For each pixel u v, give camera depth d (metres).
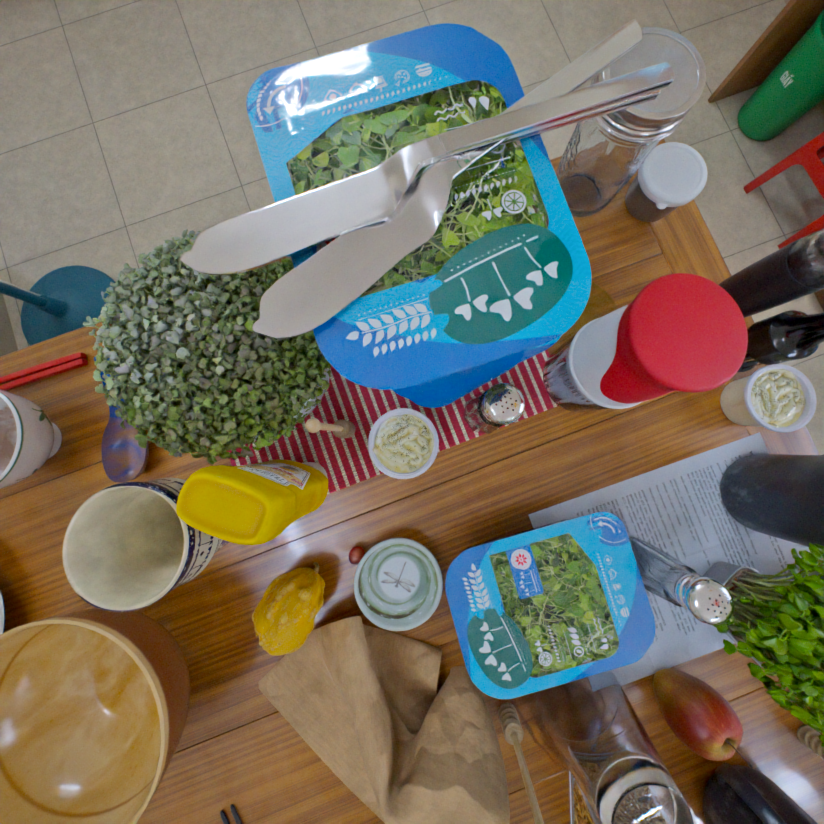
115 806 0.260
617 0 1.242
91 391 0.346
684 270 0.358
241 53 1.224
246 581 0.328
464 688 0.297
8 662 0.268
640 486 0.335
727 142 1.187
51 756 0.280
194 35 1.232
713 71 1.213
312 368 0.244
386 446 0.303
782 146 1.185
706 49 1.222
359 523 0.333
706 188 1.170
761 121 1.128
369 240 0.139
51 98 1.209
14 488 0.337
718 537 0.330
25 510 0.335
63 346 0.351
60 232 1.160
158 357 0.238
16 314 1.132
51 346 0.351
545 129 0.149
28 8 1.244
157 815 0.309
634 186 0.344
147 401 0.220
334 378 0.344
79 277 1.106
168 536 0.260
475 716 0.278
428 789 0.229
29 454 0.293
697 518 0.332
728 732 0.258
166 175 1.179
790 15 0.960
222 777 0.312
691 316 0.204
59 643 0.290
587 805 0.277
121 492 0.213
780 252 0.271
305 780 0.311
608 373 0.238
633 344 0.201
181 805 0.309
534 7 1.240
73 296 1.083
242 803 0.309
